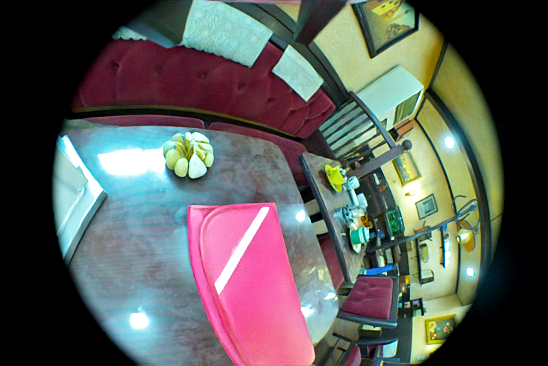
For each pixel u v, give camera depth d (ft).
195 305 0.301
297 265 0.750
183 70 0.798
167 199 0.432
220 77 1.164
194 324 0.242
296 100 2.116
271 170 0.997
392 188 6.995
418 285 4.097
